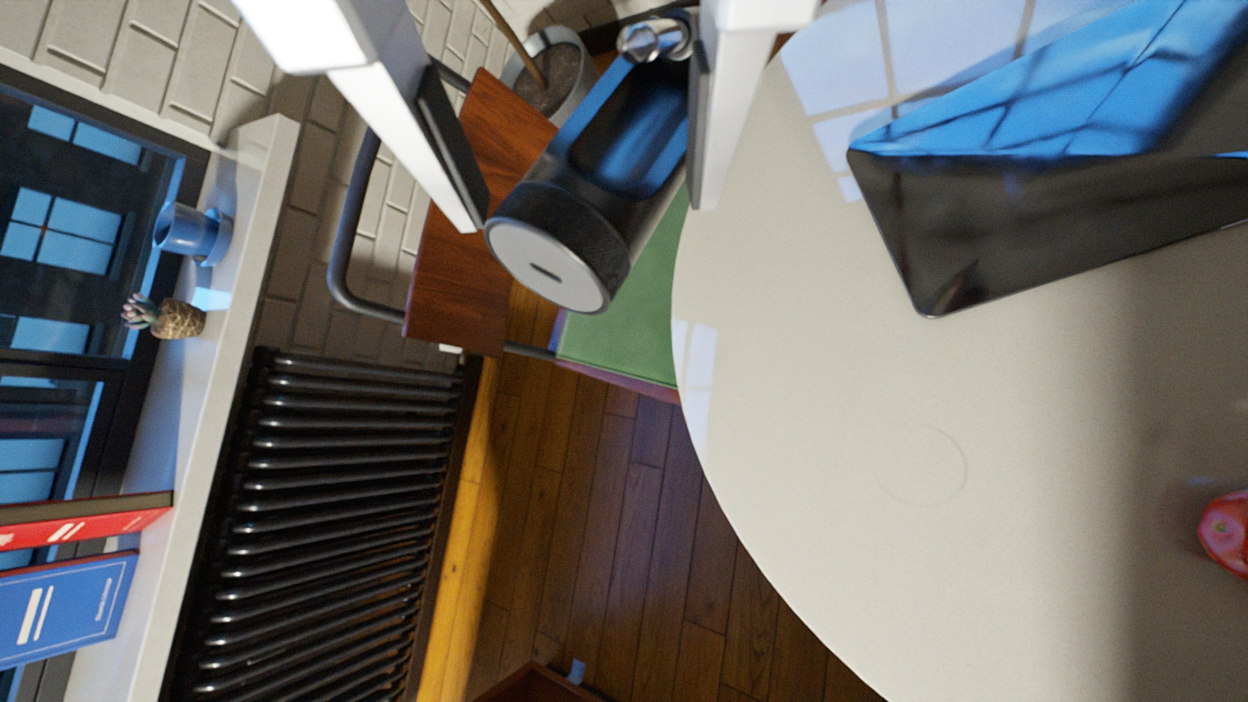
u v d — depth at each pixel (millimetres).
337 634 1122
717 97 75
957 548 317
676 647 1123
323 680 1097
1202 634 258
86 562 771
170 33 873
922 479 333
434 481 1330
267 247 860
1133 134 303
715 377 422
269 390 975
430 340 649
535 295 1545
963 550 315
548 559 1345
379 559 1198
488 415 1556
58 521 679
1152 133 298
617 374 808
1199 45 295
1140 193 296
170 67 877
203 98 923
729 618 1075
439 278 665
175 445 827
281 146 865
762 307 411
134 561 815
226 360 821
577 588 1281
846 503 354
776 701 1000
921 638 318
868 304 370
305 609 1052
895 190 367
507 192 738
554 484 1378
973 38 366
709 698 1067
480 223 98
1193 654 259
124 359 916
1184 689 258
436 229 656
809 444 373
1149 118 300
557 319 895
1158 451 278
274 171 859
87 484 883
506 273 763
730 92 74
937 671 311
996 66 355
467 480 1555
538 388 1470
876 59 400
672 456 1212
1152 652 266
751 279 421
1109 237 300
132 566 814
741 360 413
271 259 1054
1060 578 290
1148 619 269
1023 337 319
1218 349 274
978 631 304
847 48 414
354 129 1180
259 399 954
